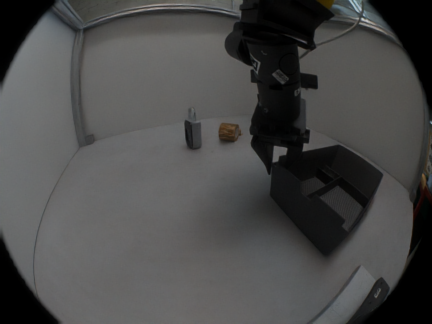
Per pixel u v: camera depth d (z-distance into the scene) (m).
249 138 0.547
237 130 0.523
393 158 0.263
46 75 0.189
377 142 0.344
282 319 0.084
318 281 0.118
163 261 0.172
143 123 0.680
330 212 0.145
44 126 0.242
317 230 0.168
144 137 0.585
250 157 0.424
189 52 0.612
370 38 0.149
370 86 0.300
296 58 0.124
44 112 0.232
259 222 0.232
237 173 0.358
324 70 0.498
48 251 0.111
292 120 0.187
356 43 0.251
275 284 0.135
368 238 0.139
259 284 0.139
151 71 0.589
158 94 0.652
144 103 0.643
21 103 0.096
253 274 0.154
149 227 0.224
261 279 0.145
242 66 0.743
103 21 0.332
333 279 0.110
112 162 0.412
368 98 0.334
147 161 0.414
